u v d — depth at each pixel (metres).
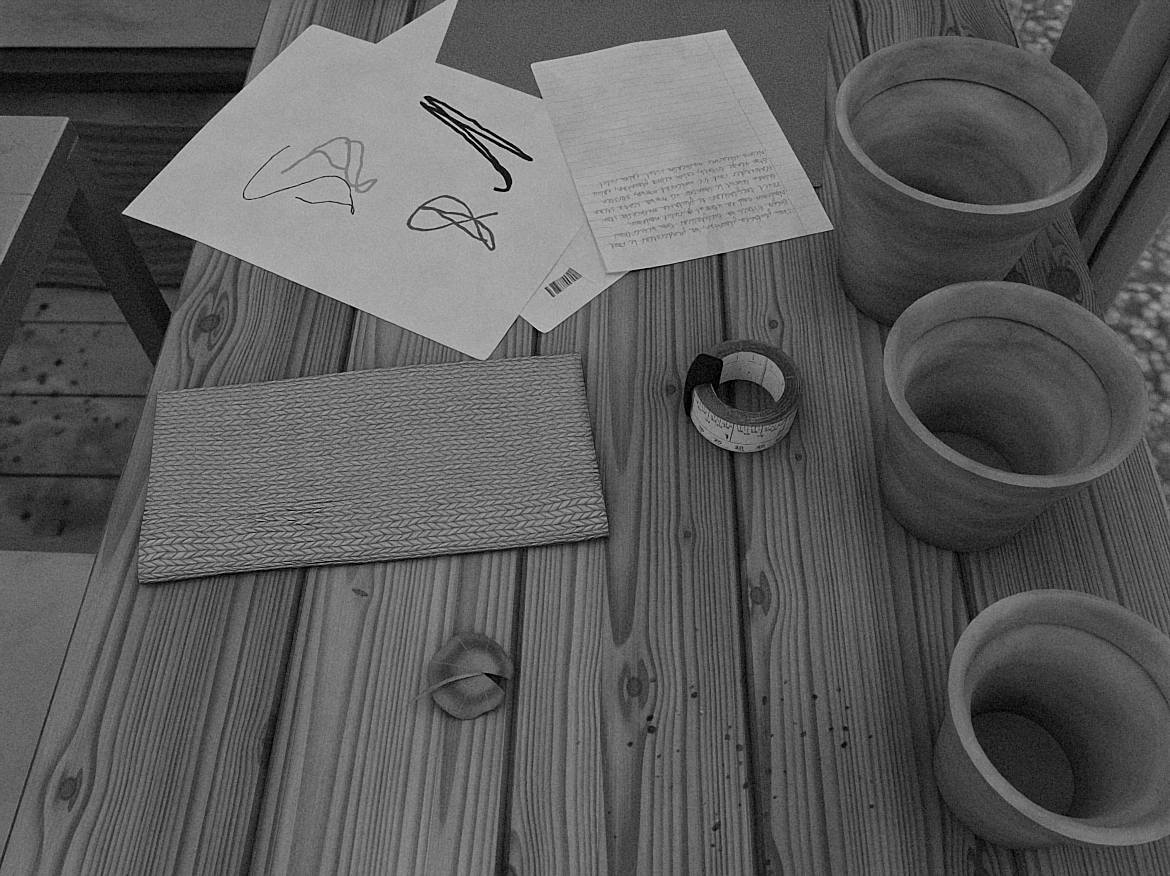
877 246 0.565
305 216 0.678
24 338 1.690
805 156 0.698
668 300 0.633
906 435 0.469
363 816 0.472
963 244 0.534
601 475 0.567
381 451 0.571
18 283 0.665
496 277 0.645
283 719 0.497
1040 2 2.109
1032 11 2.094
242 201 0.686
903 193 0.511
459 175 0.693
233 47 2.008
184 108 1.990
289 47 0.773
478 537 0.542
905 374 0.501
